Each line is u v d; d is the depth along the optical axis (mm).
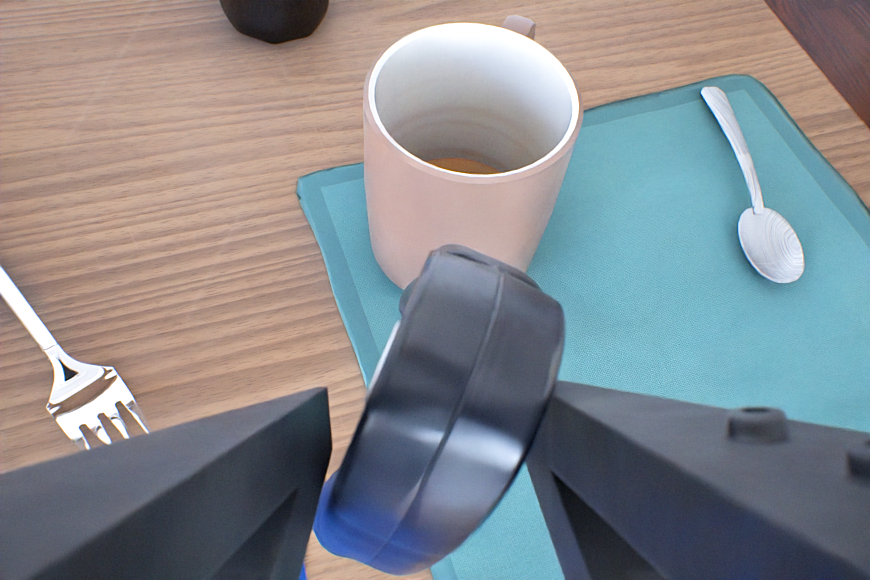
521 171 268
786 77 446
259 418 85
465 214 280
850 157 416
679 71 443
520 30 322
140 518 53
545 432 94
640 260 369
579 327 346
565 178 393
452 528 83
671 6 472
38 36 417
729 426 62
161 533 56
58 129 385
